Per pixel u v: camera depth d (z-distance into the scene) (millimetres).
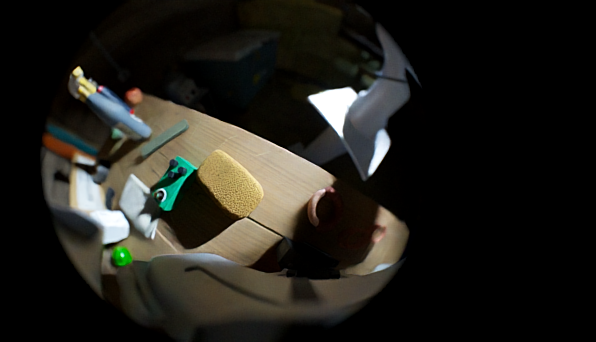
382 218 100
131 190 182
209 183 147
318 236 131
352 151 228
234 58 588
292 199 160
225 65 684
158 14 304
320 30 562
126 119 174
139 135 223
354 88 900
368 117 191
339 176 893
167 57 725
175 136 231
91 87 68
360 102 205
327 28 484
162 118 269
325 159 486
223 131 221
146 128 237
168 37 571
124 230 155
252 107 1323
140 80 650
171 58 763
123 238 162
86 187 155
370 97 159
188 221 168
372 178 786
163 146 232
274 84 1450
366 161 209
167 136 226
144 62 573
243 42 602
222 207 135
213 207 173
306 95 1106
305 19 530
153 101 318
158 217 171
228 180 145
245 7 646
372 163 202
